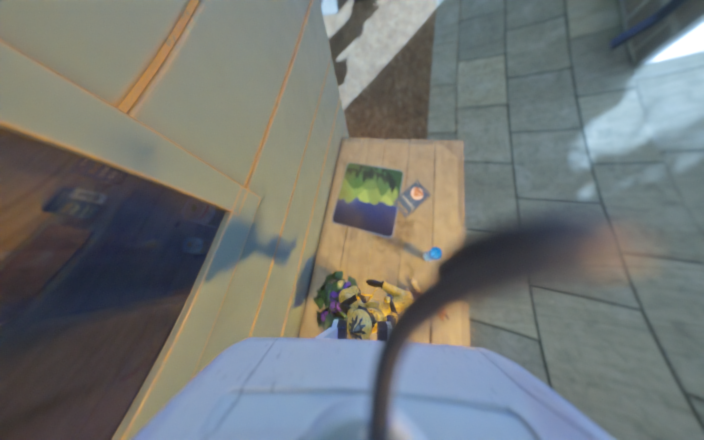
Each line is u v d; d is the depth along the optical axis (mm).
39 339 804
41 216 761
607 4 1687
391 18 2291
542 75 1606
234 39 230
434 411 73
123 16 153
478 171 1441
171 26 176
